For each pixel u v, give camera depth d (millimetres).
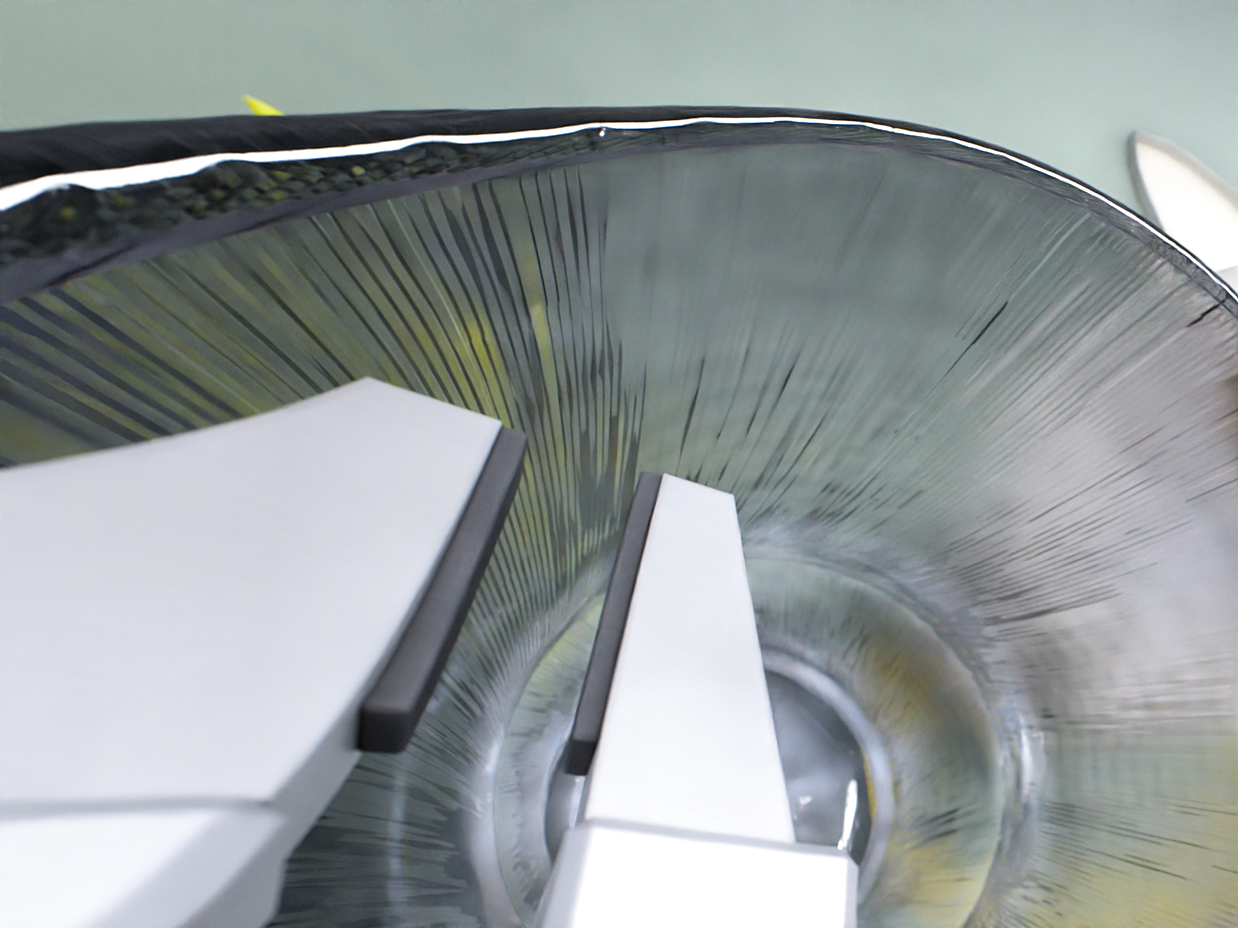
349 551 65
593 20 451
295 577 62
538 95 431
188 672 57
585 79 442
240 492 64
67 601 58
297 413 69
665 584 78
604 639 74
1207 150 689
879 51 537
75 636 57
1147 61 669
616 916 59
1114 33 654
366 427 71
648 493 83
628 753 67
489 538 73
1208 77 705
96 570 59
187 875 51
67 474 62
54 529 60
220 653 58
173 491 63
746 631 81
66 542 60
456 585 68
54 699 55
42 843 50
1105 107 636
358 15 409
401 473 70
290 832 62
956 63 568
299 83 394
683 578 80
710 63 477
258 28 394
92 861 50
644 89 456
